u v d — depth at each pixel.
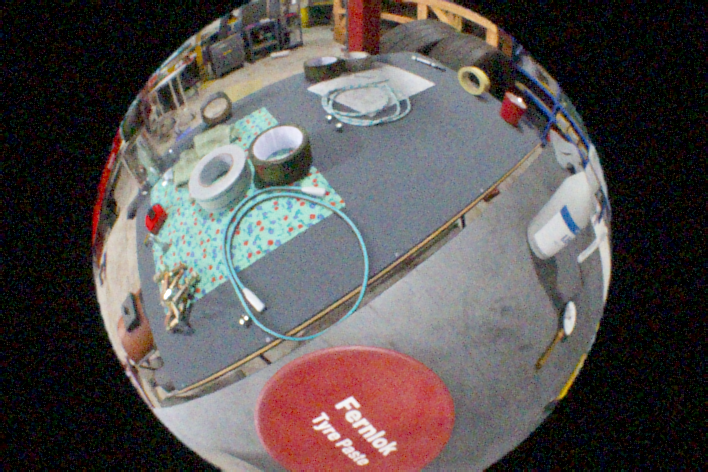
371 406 0.198
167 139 1.817
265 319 0.321
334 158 0.437
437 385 0.203
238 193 0.388
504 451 0.127
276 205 0.395
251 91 1.836
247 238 0.371
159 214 0.366
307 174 0.421
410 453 0.166
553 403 0.123
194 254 0.360
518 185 0.327
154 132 2.004
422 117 0.497
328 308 0.335
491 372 0.215
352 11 0.528
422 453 0.164
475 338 0.235
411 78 0.584
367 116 0.492
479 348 0.230
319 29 3.367
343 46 2.557
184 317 0.314
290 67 2.219
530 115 1.610
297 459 0.162
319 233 0.374
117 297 1.059
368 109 0.498
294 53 2.496
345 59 0.557
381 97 0.523
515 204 0.310
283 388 0.205
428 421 0.186
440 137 0.468
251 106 0.535
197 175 0.372
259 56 2.631
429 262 0.274
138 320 0.616
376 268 0.352
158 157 0.420
